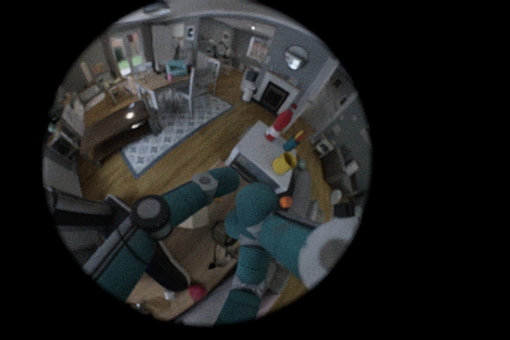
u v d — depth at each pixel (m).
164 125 1.719
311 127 2.757
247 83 2.594
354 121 0.916
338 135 1.446
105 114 1.763
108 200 0.804
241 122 2.014
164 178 1.280
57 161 0.629
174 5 0.825
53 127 0.480
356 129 0.939
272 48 1.394
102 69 1.954
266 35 2.227
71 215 0.301
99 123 1.059
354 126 0.962
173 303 0.195
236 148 0.543
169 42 2.678
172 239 0.364
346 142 1.310
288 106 2.095
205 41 2.323
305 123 2.764
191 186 0.053
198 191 0.052
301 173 0.489
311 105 2.377
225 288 0.237
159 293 0.215
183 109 1.994
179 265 0.305
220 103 2.272
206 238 0.385
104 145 1.200
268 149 0.570
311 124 2.764
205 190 0.053
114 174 1.182
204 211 0.402
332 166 1.468
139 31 1.843
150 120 1.264
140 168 1.292
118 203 0.819
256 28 1.895
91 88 1.926
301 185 0.434
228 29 2.389
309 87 1.446
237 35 2.888
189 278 0.274
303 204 0.366
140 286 0.214
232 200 0.483
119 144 1.245
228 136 1.764
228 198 0.486
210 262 0.331
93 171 1.123
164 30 2.081
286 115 0.431
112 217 0.734
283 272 0.493
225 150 1.610
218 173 0.064
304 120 2.877
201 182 0.057
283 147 0.598
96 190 1.010
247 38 2.815
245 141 0.572
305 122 2.810
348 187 1.114
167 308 0.170
